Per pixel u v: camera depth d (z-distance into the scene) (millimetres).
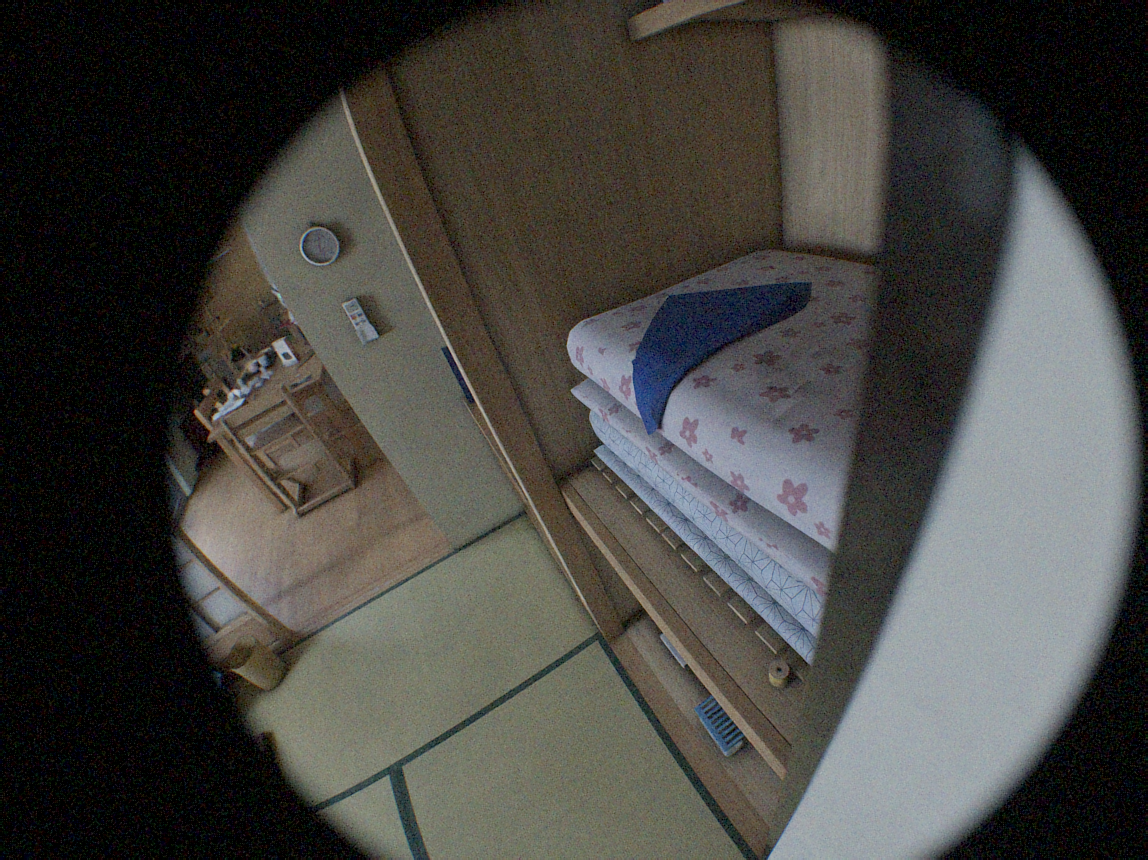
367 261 1429
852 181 974
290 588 2224
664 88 852
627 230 976
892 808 153
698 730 1388
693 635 796
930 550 80
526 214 839
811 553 553
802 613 603
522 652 1722
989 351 53
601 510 1090
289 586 2238
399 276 1515
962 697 90
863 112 854
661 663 1591
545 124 771
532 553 2122
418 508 2562
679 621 823
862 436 78
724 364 676
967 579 75
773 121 1034
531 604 1894
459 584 2051
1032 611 64
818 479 472
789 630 690
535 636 1769
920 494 73
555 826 1225
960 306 52
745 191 1097
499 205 803
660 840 1158
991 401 56
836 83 861
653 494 984
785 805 336
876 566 93
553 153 807
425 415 1823
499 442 1047
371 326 1515
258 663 1647
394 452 1818
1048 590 60
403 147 636
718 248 1140
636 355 758
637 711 1471
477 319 851
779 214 1197
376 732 1533
